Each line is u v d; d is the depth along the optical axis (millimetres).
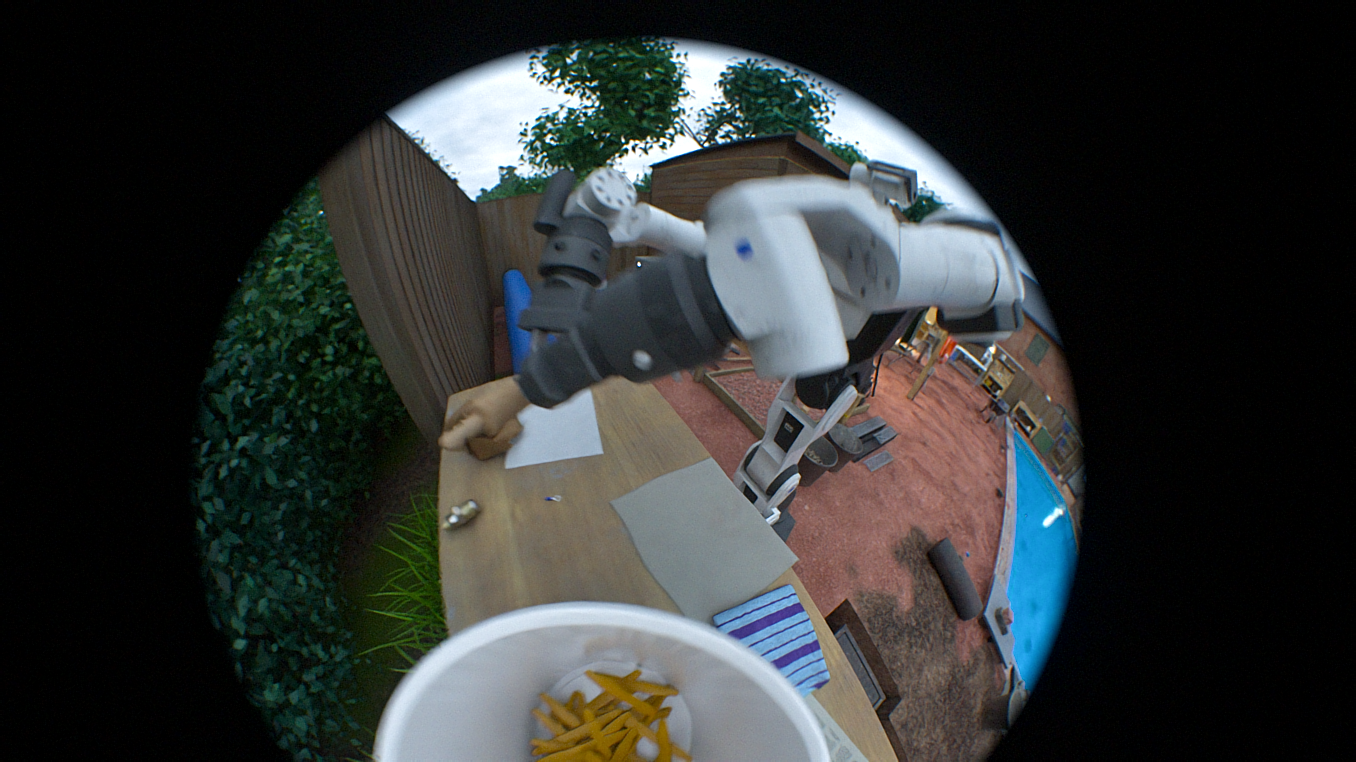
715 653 134
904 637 992
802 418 644
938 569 1175
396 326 455
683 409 2044
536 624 140
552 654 209
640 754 254
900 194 159
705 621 375
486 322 2370
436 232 755
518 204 2554
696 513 491
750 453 881
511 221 2724
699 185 2204
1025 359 4354
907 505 1571
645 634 151
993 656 704
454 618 351
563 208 237
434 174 598
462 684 138
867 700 271
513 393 274
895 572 1245
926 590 1146
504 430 543
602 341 172
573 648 210
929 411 2623
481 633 131
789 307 116
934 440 2180
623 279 154
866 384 2014
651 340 159
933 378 3679
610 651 244
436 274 794
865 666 934
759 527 475
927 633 972
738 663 129
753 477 884
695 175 2145
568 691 305
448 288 980
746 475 950
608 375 206
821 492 1615
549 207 225
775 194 87
